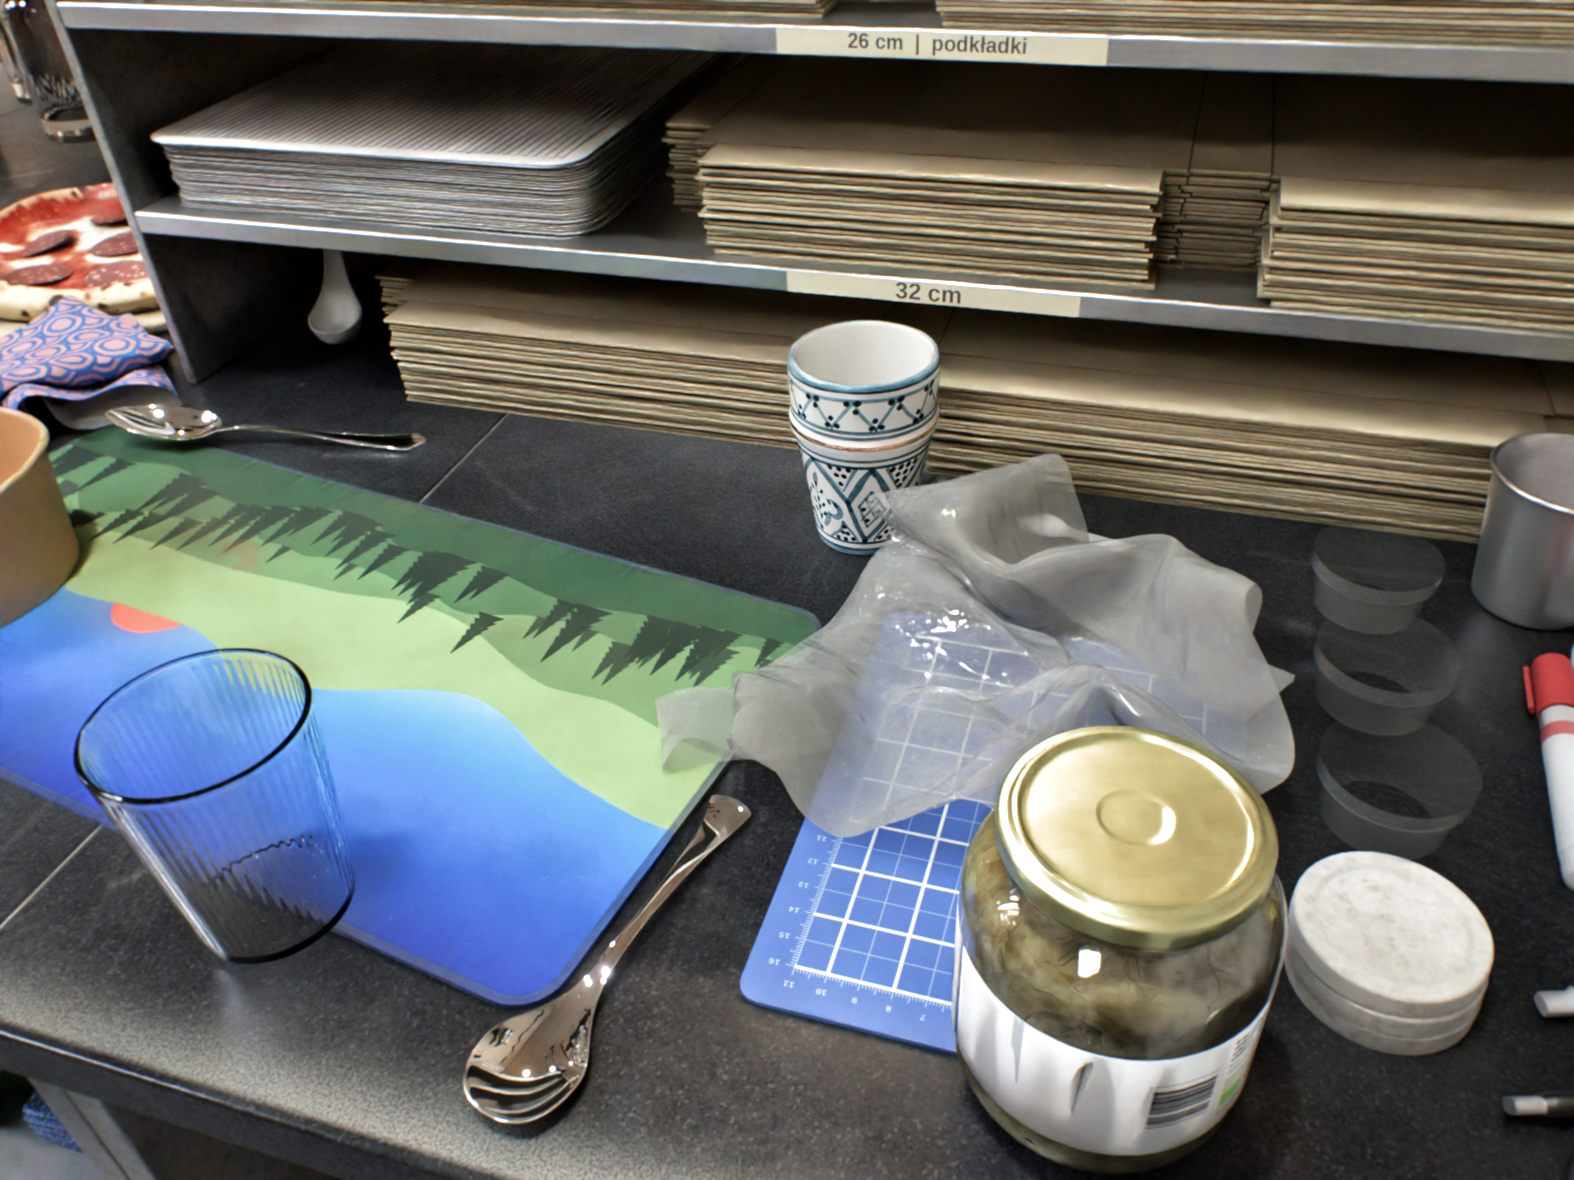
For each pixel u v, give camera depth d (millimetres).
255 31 693
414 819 530
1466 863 492
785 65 817
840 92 762
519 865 508
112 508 742
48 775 561
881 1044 439
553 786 543
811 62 820
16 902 507
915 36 587
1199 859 340
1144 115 700
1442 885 447
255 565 688
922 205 650
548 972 465
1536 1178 392
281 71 906
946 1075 428
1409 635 604
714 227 693
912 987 454
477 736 570
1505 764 533
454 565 680
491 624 636
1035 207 635
